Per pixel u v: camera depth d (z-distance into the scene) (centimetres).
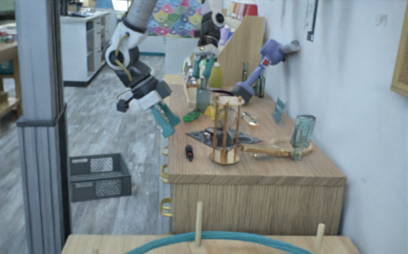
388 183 76.6
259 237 75.2
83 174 288.4
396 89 71.4
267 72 172.7
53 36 116.1
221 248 81.1
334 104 102.5
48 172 121.8
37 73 113.9
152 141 362.1
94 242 80.4
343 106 97.3
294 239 85.6
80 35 521.9
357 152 89.4
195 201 88.5
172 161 91.6
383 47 79.9
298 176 88.3
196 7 337.1
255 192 89.0
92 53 586.7
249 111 135.7
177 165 89.7
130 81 87.9
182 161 92.0
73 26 517.9
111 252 77.7
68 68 533.2
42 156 120.0
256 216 90.9
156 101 88.0
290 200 90.4
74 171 285.4
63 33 519.4
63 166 132.6
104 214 239.9
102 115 427.9
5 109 356.6
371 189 82.9
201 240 75.8
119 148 341.5
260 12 189.6
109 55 86.1
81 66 533.8
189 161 92.2
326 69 108.4
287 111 142.3
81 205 248.2
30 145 118.4
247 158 96.0
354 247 84.1
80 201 252.2
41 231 127.2
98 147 340.8
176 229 90.2
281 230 92.5
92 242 80.4
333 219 92.8
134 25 83.9
